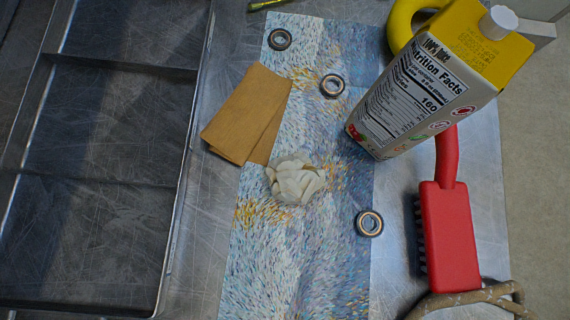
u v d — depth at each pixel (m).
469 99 0.205
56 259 0.320
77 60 0.366
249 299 0.323
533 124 1.427
